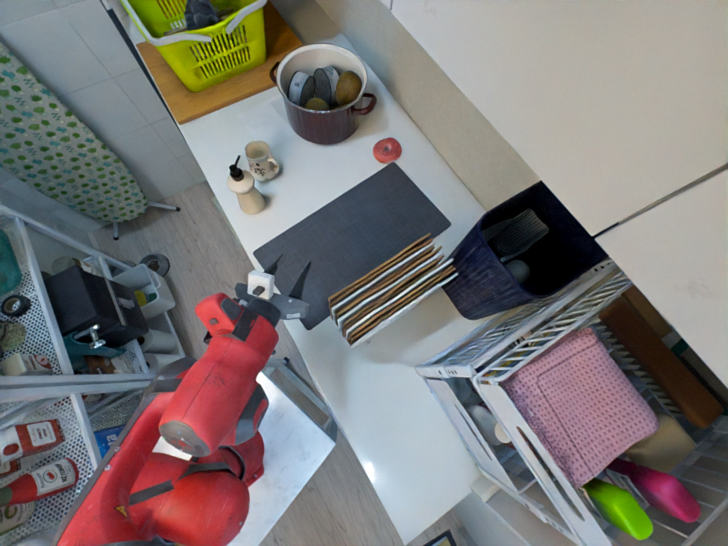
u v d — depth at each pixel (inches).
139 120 56.58
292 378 56.25
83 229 69.98
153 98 54.68
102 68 47.20
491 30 10.83
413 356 30.66
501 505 23.85
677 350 17.40
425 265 25.49
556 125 10.50
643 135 8.53
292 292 20.95
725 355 9.49
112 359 42.84
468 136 32.80
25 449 26.97
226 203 35.02
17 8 37.74
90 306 37.51
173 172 70.13
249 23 35.25
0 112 41.21
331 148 37.99
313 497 57.48
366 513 57.07
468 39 11.81
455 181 37.28
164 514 19.68
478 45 11.57
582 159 10.31
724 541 13.56
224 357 16.25
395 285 24.62
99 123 53.40
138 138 59.27
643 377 17.31
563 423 14.11
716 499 15.30
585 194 10.83
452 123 33.93
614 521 12.94
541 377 14.73
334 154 37.73
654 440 15.56
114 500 14.12
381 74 41.02
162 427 14.40
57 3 39.13
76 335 36.68
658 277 10.07
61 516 31.84
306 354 30.27
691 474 17.22
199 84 38.09
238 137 37.89
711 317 9.31
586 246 25.75
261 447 33.90
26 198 57.39
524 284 33.29
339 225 34.67
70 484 28.87
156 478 20.66
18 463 29.90
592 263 22.16
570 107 9.83
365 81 34.33
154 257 69.34
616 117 8.87
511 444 25.33
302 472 33.87
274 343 18.68
